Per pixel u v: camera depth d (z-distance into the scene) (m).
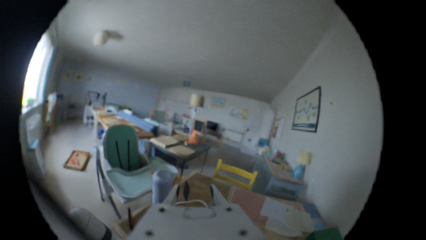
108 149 0.626
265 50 1.272
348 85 0.236
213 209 0.096
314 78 0.854
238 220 0.071
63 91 1.708
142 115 6.349
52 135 0.835
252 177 0.809
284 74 1.694
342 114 0.356
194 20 1.026
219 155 3.501
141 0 0.556
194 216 0.083
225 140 5.408
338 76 0.353
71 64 1.645
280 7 0.407
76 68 1.966
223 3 0.645
